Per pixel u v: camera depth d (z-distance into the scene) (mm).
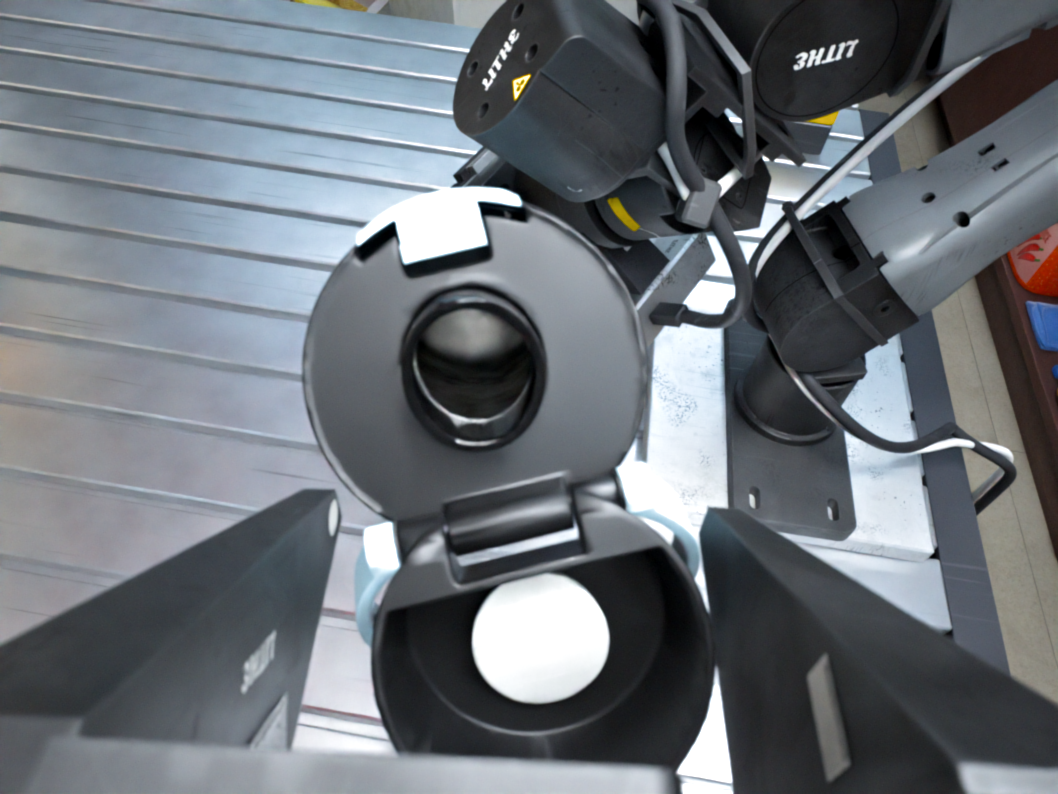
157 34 805
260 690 121
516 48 299
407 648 166
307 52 802
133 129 713
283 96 756
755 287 460
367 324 156
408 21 847
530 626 160
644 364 158
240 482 509
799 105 319
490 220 155
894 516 504
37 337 580
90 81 752
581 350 158
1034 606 1364
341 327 156
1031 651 1316
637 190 342
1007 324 1683
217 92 753
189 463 515
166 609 97
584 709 172
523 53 294
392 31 834
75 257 617
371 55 805
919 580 497
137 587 104
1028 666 1301
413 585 148
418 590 148
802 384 474
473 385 324
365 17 847
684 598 154
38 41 786
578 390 158
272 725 127
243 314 593
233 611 108
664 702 160
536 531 151
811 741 102
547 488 154
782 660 115
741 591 137
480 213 170
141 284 604
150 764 64
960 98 1972
